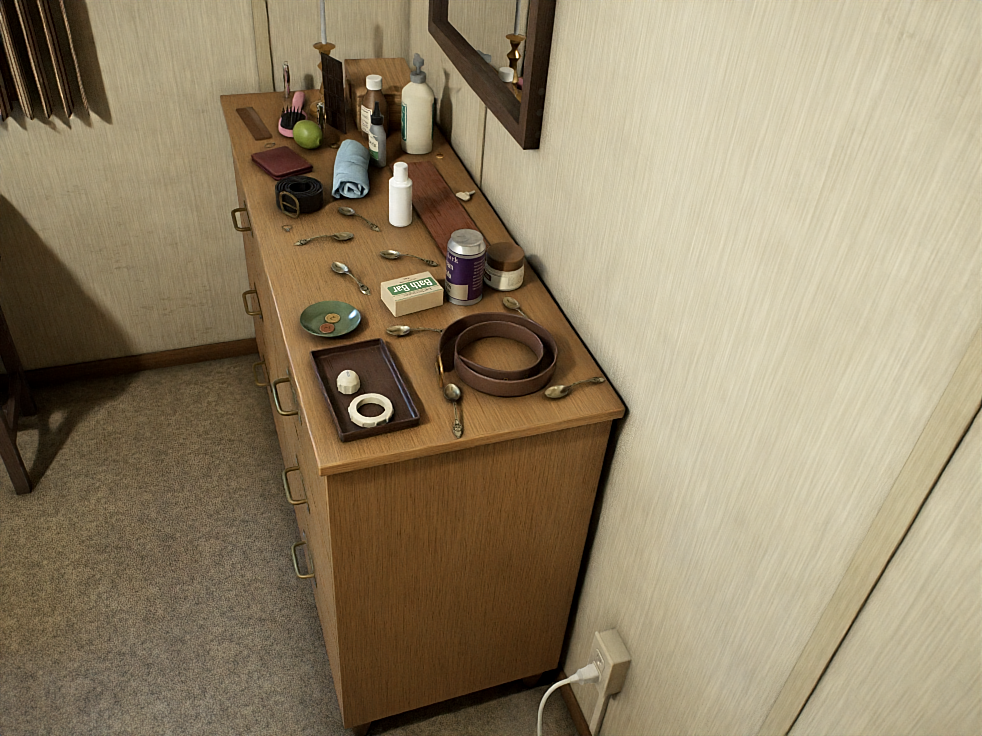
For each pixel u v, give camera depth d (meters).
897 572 0.851
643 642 1.448
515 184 1.673
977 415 0.730
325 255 1.609
